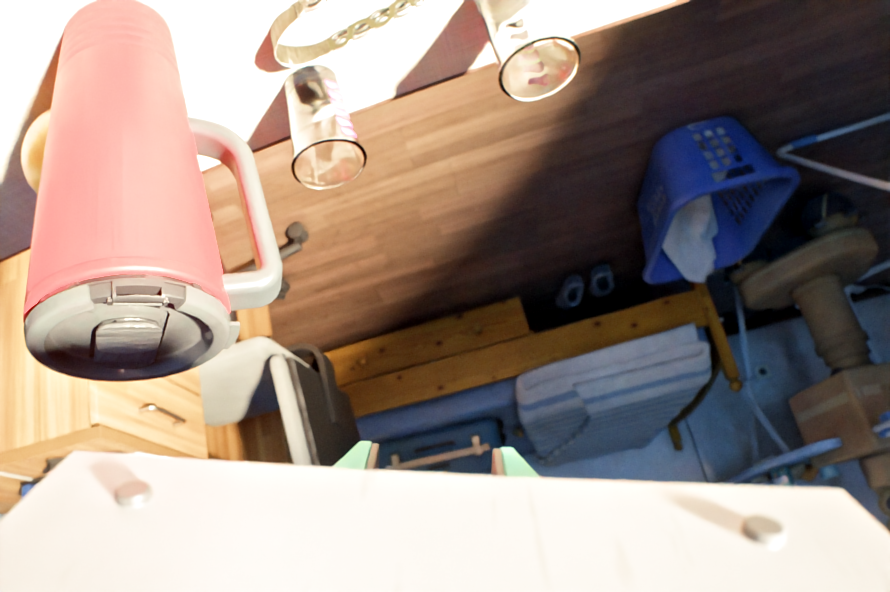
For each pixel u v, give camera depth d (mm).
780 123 1666
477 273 2343
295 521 97
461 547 88
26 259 1333
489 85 1443
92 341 322
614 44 1346
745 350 2622
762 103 1578
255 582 84
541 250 2235
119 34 334
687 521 89
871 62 1473
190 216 300
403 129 1562
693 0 1240
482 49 425
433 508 98
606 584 78
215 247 317
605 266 2357
